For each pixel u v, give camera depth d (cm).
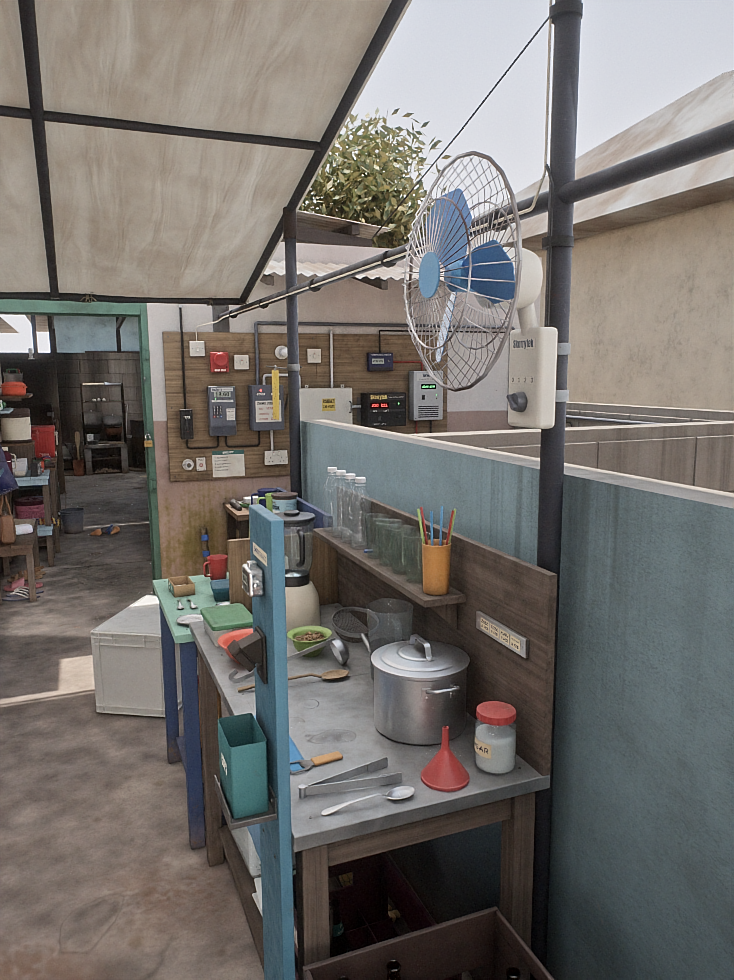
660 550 128.7
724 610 116.8
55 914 232.0
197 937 222.1
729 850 119.2
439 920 224.7
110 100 226.5
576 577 151.1
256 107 236.7
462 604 177.2
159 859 257.6
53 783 305.7
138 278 343.5
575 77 135.9
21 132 238.2
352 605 249.9
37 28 196.5
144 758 324.9
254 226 310.4
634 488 133.6
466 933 145.2
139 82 219.2
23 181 262.7
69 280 349.9
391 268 475.3
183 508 462.2
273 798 131.8
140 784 304.4
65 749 333.2
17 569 639.1
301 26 202.9
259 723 140.6
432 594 174.6
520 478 167.6
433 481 208.3
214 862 253.7
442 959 144.0
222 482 468.9
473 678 174.6
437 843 222.3
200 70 215.5
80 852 261.7
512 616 156.8
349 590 251.7
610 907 148.2
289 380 314.7
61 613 521.4
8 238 297.3
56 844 266.3
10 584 593.9
